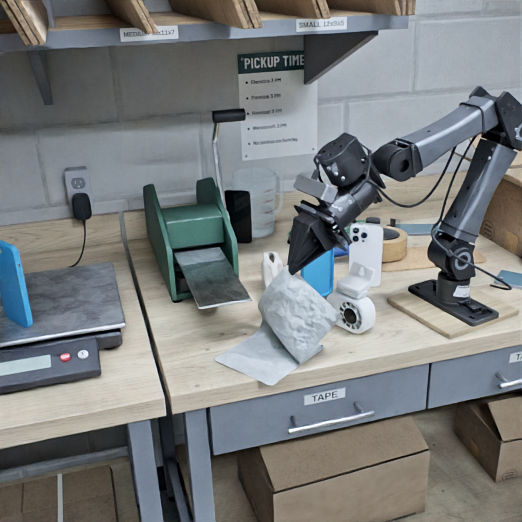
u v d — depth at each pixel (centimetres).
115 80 160.3
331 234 110.8
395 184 191.5
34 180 164.1
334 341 124.2
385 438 167.7
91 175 167.7
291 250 112.6
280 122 176.2
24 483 176.9
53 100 158.1
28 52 116.1
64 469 195.3
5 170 161.2
